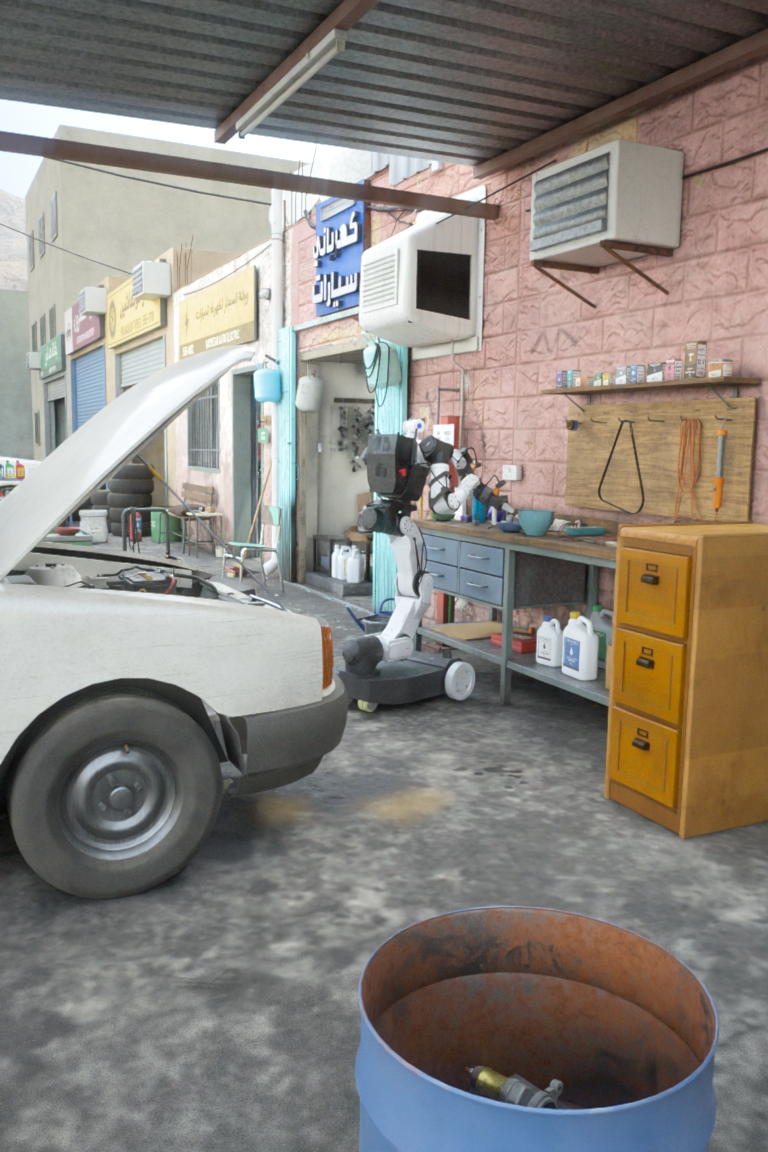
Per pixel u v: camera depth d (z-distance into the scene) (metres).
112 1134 1.798
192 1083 1.946
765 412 4.017
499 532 4.844
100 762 2.686
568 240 4.477
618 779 3.486
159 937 2.526
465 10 3.590
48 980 2.313
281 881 2.862
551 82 4.393
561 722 4.567
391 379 6.636
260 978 2.339
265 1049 2.060
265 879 2.873
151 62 4.135
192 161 4.882
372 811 3.420
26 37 3.811
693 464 4.337
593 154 4.320
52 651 2.530
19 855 3.008
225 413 10.870
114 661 2.610
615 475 4.822
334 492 9.217
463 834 3.228
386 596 7.155
